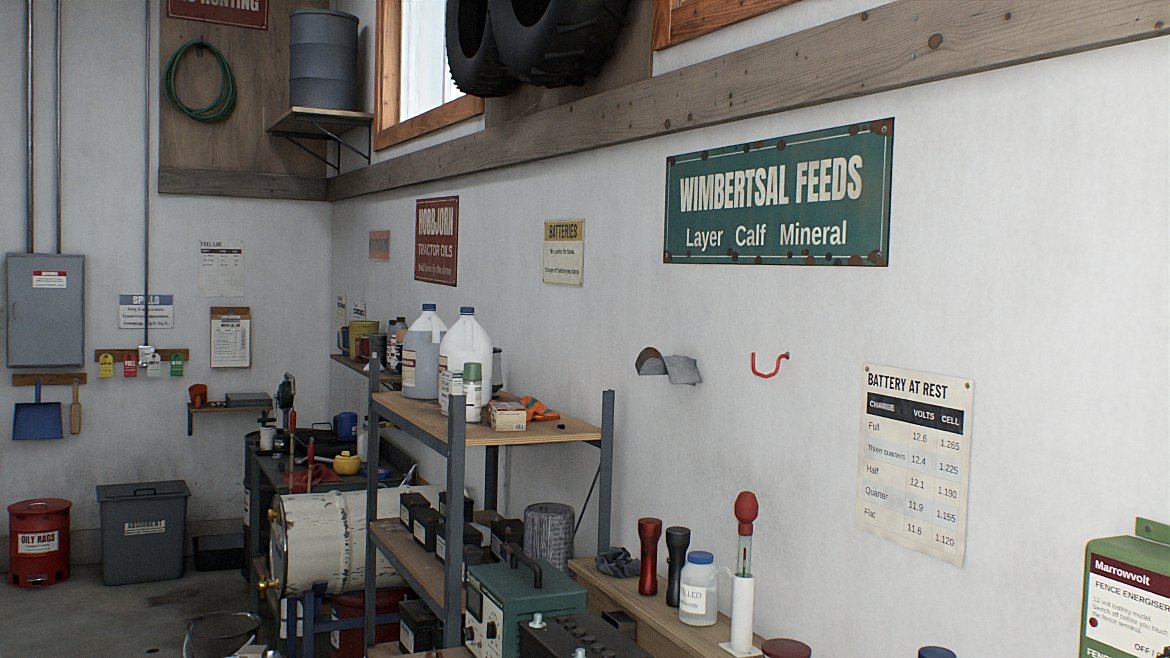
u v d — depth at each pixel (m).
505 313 3.502
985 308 1.570
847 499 1.865
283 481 4.278
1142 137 1.331
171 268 5.926
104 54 5.704
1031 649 1.490
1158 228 1.310
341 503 3.547
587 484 2.890
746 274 2.165
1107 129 1.378
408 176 4.523
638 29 2.597
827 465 1.917
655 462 2.527
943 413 1.644
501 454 3.534
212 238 6.010
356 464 4.464
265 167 6.101
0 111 5.510
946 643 1.642
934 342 1.668
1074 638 1.423
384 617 3.543
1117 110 1.364
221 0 5.929
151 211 5.860
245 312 6.099
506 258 3.494
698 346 2.342
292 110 5.084
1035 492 1.484
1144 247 1.328
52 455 5.729
